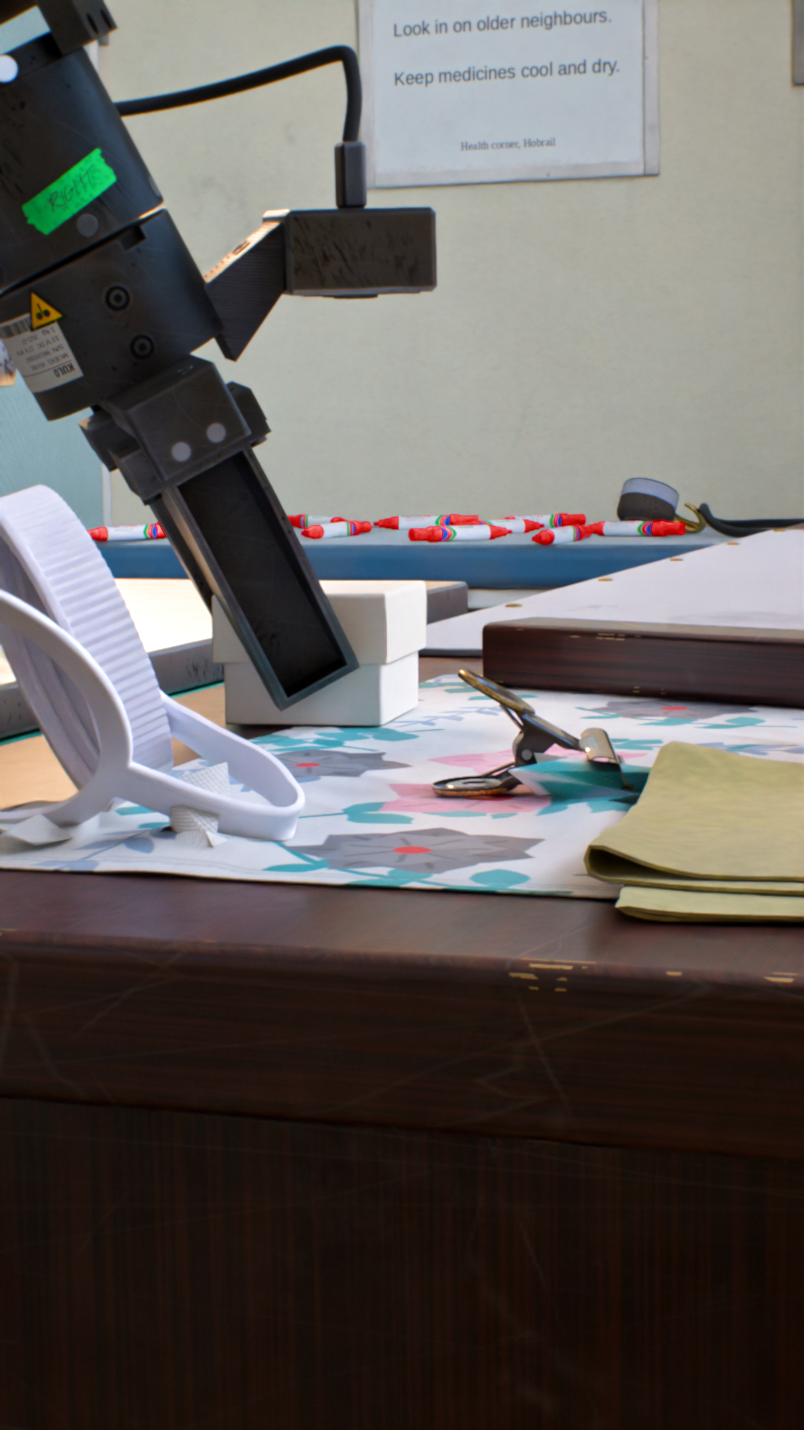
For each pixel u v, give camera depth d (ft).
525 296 12.702
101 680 1.527
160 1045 1.351
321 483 13.181
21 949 1.373
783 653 2.312
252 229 13.137
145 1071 1.355
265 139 13.054
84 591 1.647
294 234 2.180
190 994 1.341
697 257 12.395
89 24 2.102
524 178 12.578
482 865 1.544
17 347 2.177
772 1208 1.396
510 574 10.734
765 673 2.327
